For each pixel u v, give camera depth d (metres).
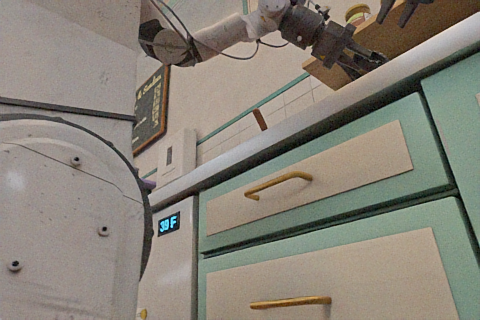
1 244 0.152
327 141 0.545
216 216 0.699
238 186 0.678
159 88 2.617
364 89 0.506
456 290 0.362
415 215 0.414
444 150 0.437
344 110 0.528
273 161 0.624
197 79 2.283
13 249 0.154
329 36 0.779
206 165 0.763
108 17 0.290
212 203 0.722
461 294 0.358
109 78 0.275
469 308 0.349
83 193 0.182
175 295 0.739
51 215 0.168
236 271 0.612
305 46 0.806
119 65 0.287
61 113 0.240
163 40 0.752
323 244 0.498
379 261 0.428
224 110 1.933
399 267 0.408
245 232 0.627
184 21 2.728
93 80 0.266
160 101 2.534
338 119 0.551
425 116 0.440
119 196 0.195
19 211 0.161
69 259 0.166
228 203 0.682
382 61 0.785
